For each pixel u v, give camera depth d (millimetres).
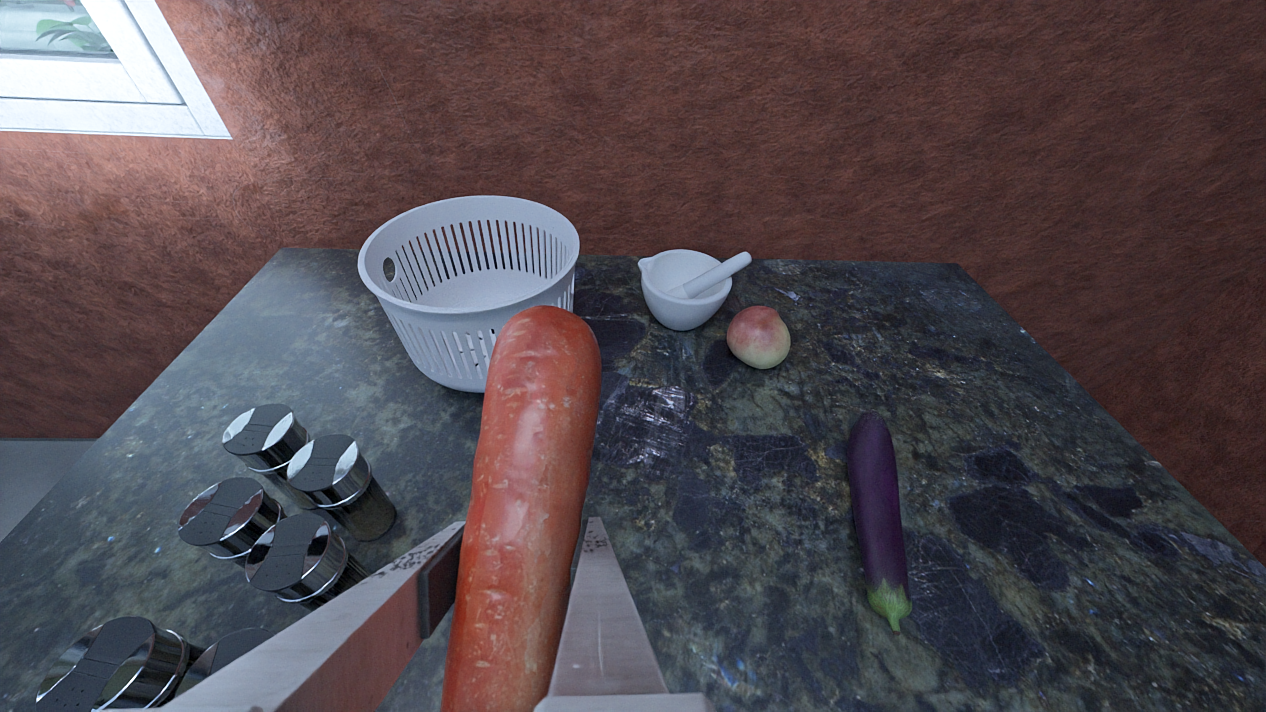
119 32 608
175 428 489
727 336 588
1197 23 627
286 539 302
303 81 654
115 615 362
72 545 399
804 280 748
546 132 714
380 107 682
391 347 592
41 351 1043
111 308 955
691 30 620
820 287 736
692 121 706
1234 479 970
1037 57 653
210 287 920
